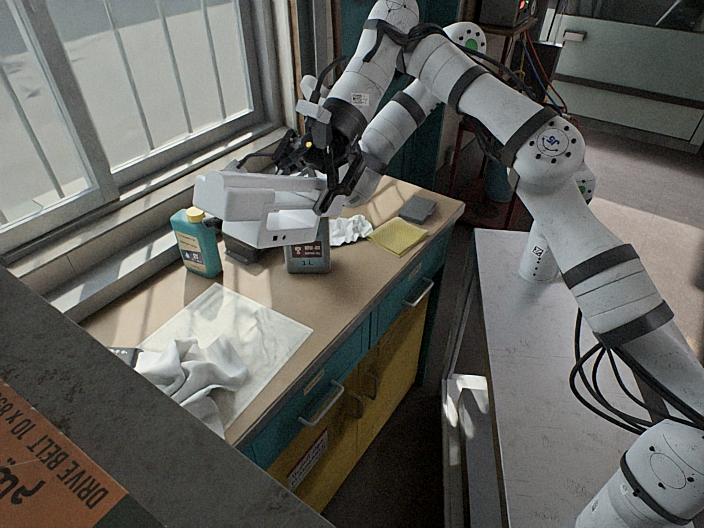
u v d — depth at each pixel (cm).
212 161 128.7
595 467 82.7
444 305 235.1
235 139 135.8
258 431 82.6
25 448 18.0
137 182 116.7
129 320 98.5
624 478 60.8
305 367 89.5
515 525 75.2
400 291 123.1
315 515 17.4
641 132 336.6
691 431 52.6
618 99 330.9
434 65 66.3
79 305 95.8
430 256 133.1
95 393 21.4
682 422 53.6
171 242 111.2
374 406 158.0
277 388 85.8
